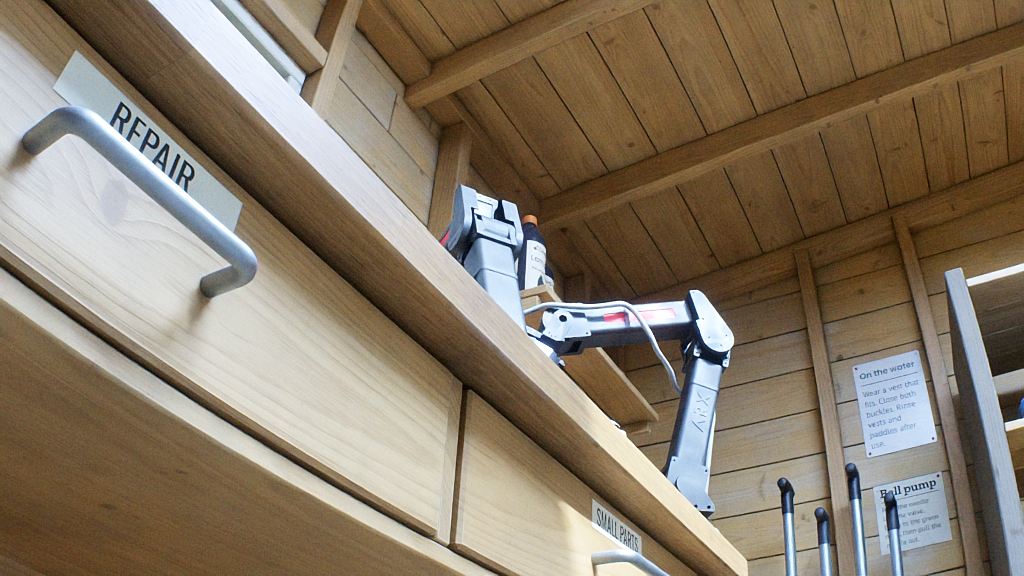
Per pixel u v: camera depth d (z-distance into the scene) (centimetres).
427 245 52.7
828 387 222.9
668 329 131.0
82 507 50.2
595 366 193.3
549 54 198.6
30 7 32.0
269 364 42.5
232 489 43.4
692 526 89.4
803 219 249.1
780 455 226.8
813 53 198.2
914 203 241.5
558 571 66.1
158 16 35.1
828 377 224.5
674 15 189.7
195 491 44.4
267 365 42.3
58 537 58.4
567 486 71.8
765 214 247.0
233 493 43.9
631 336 130.3
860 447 215.2
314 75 156.4
